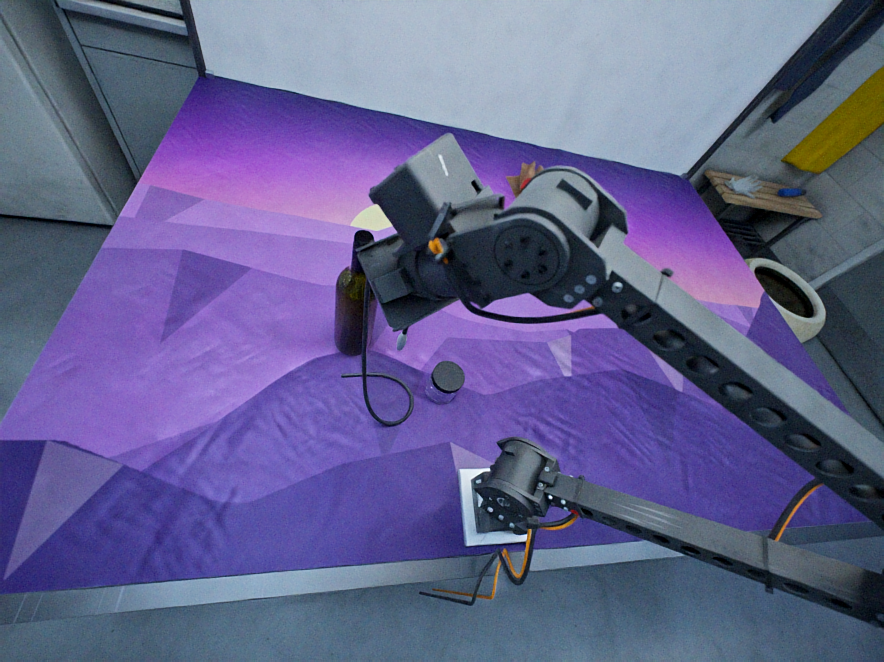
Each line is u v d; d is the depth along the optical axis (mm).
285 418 651
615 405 844
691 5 1084
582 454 757
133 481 550
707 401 920
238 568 526
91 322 658
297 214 918
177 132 969
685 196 1489
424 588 1172
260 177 955
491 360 826
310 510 586
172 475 566
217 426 618
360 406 696
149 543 517
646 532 415
